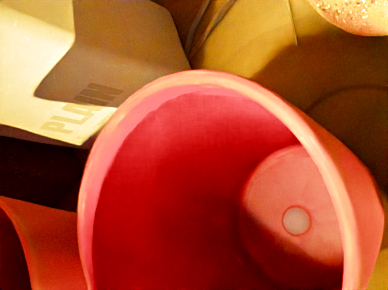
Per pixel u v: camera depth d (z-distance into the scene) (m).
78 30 0.173
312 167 0.183
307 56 0.212
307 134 0.099
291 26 0.223
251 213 0.188
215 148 0.172
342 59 0.202
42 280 0.133
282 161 0.191
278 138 0.183
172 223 0.159
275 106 0.106
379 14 0.175
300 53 0.215
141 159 0.148
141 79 0.210
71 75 0.182
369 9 0.176
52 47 0.161
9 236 0.195
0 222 0.188
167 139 0.152
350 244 0.083
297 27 0.221
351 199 0.090
